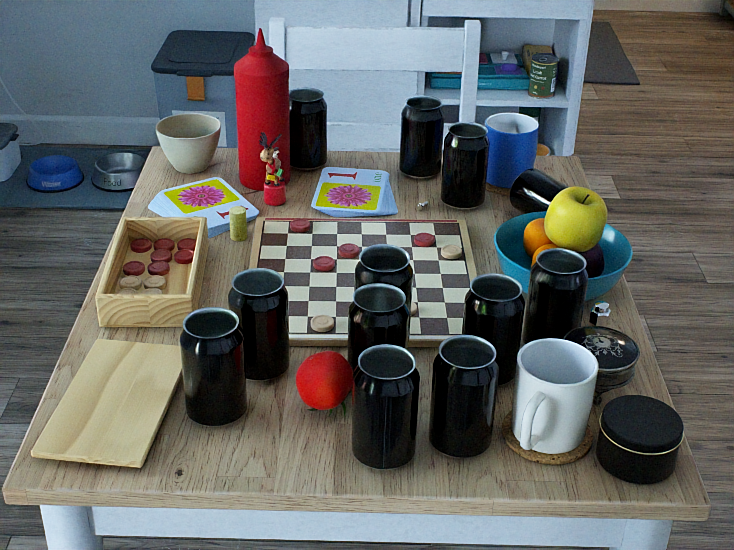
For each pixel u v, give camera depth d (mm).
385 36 1900
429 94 2961
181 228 1407
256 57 1481
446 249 1398
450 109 3337
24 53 3292
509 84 2985
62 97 3368
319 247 1408
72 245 2875
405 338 1120
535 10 2775
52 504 1029
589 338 1153
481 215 1519
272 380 1174
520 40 3214
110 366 1165
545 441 1057
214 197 1528
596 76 4046
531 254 1346
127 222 1398
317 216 1506
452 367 1013
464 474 1049
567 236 1280
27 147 3384
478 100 2936
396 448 1030
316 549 1941
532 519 1075
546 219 1305
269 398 1147
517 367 1052
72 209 3052
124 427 1077
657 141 3555
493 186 1587
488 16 2785
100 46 3277
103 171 3136
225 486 1027
